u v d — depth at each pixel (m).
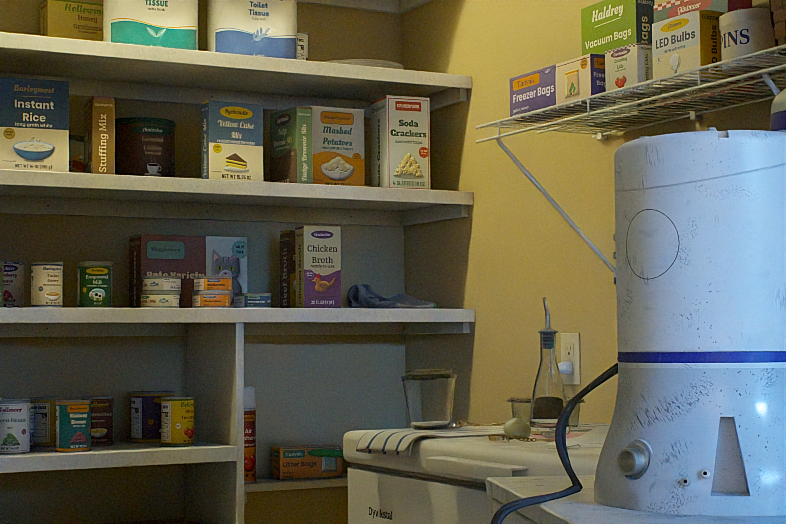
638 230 1.101
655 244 1.087
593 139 3.100
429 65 3.749
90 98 3.189
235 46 3.364
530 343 3.301
